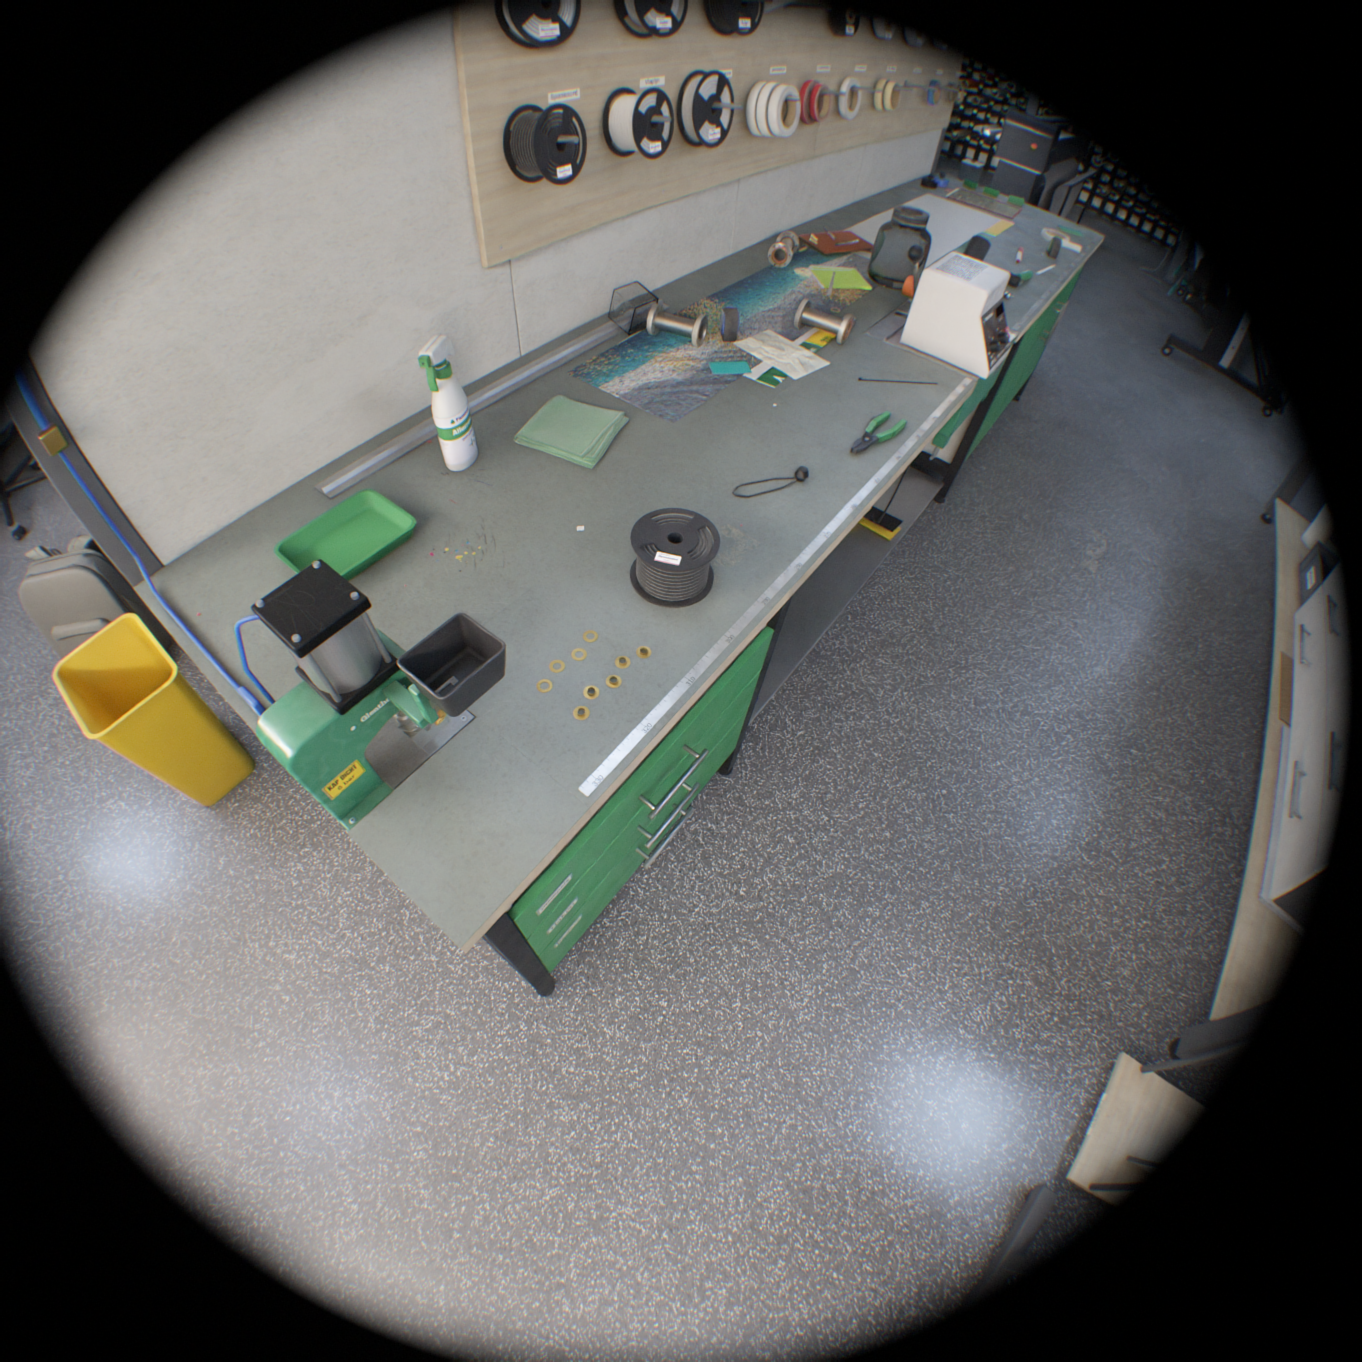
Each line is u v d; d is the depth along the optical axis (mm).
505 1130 1246
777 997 1424
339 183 842
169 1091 1222
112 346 722
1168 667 2036
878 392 1319
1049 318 2267
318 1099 1253
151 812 1610
